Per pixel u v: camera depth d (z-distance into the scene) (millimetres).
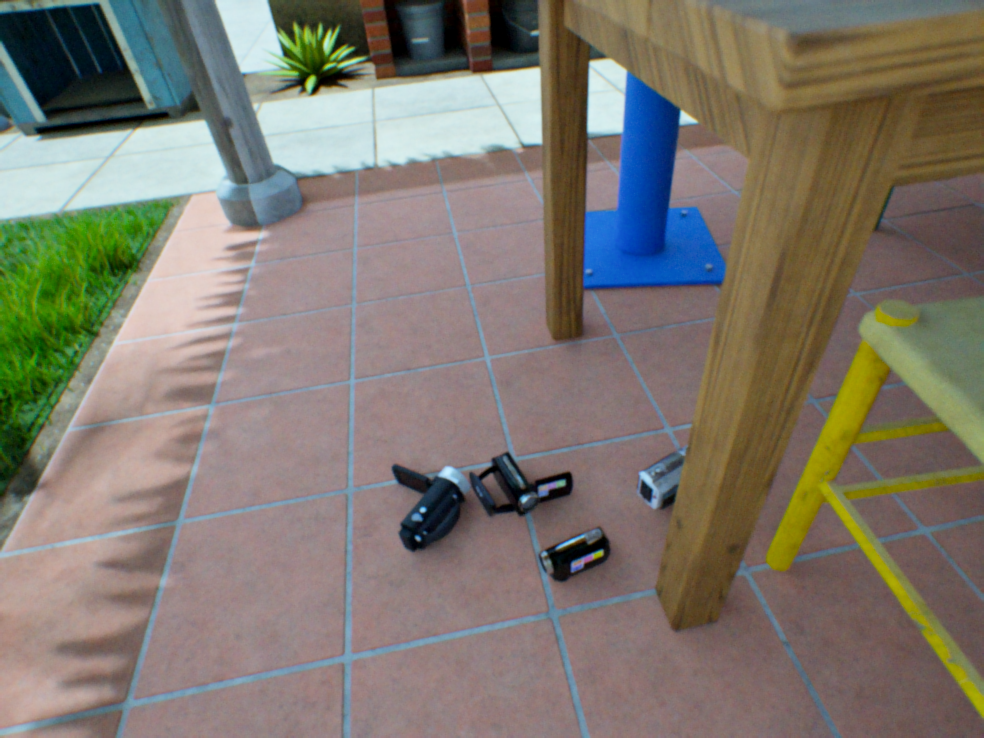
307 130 2545
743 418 510
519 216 1773
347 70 3317
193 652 820
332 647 813
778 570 853
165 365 1331
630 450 1049
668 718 717
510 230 1709
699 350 1244
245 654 813
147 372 1315
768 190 402
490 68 3079
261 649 817
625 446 1056
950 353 515
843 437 656
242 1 5700
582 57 924
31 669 816
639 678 755
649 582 855
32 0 2422
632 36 641
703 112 518
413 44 3176
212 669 800
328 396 1213
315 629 834
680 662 766
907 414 1067
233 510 1007
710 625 801
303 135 2491
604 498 974
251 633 835
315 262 1645
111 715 762
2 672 816
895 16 269
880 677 735
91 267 1663
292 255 1685
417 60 3217
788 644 776
